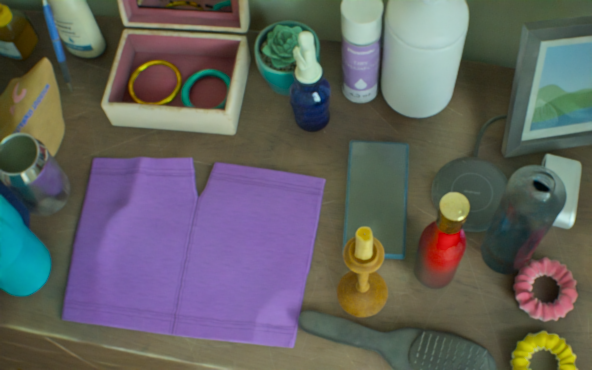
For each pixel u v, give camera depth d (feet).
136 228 2.868
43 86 2.875
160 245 2.847
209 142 3.031
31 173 2.578
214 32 3.224
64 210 2.902
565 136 3.023
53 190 2.747
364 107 3.114
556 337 2.729
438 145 3.064
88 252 2.818
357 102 3.115
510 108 2.832
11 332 3.109
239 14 2.935
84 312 2.744
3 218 2.313
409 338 2.721
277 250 2.862
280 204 2.930
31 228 2.869
